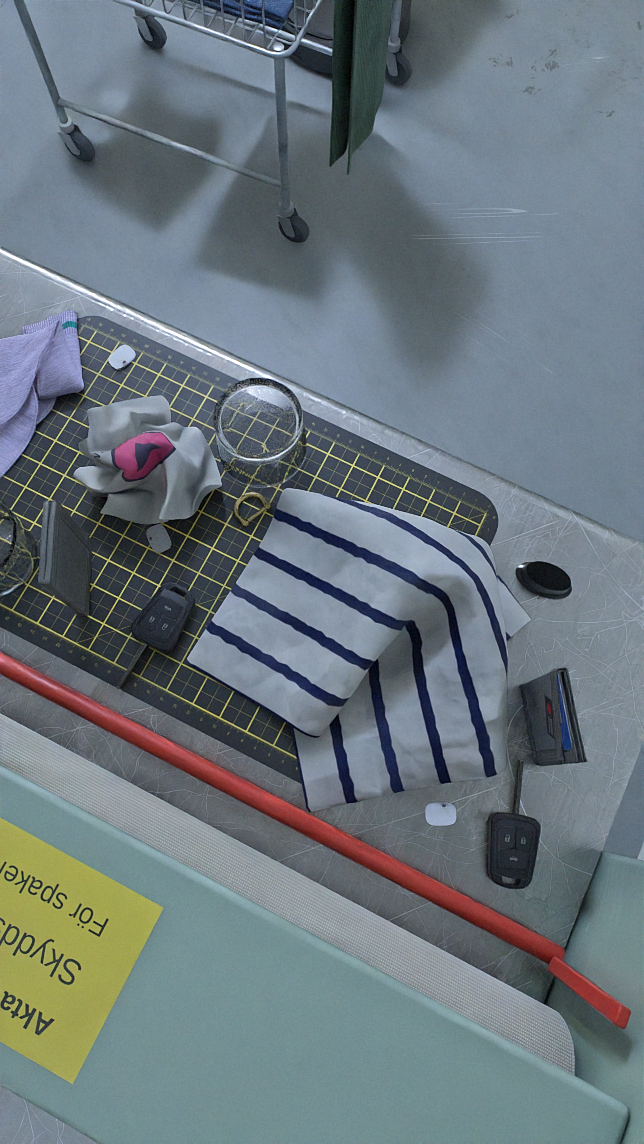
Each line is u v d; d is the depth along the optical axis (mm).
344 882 616
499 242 1833
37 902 446
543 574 666
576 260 1823
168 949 441
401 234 1835
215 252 1815
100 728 645
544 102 1942
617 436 1707
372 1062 428
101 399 719
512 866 609
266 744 640
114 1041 429
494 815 620
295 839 624
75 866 451
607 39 1998
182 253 1813
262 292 1789
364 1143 418
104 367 728
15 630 662
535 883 618
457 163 1890
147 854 454
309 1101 422
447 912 612
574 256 1826
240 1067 426
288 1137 418
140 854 454
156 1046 428
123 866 452
